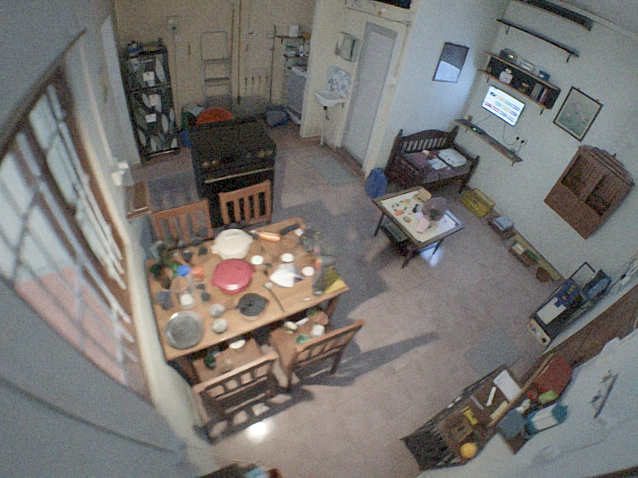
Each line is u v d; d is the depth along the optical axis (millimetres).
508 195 3830
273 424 1941
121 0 2660
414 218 2986
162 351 1551
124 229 1543
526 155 3410
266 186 2333
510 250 3616
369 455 1873
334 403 2116
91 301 2289
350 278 2964
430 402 2200
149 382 1125
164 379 1320
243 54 4098
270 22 3914
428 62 3015
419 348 2535
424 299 2916
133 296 1389
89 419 444
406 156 3610
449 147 4285
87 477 348
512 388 1716
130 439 608
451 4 2536
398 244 3170
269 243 2118
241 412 1960
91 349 2008
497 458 1147
